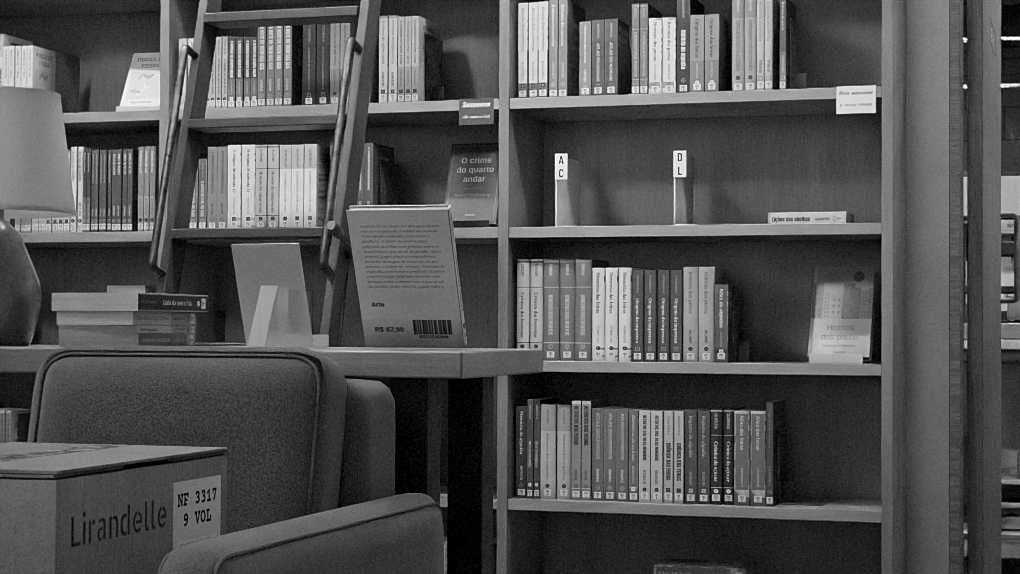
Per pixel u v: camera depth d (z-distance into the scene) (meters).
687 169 4.374
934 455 4.330
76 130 4.868
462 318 2.915
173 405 2.521
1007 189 8.581
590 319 4.307
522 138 4.444
